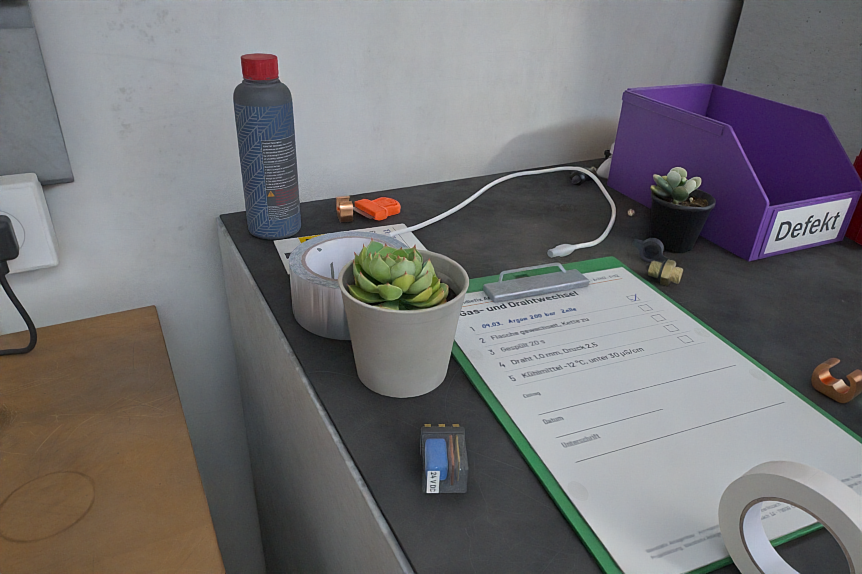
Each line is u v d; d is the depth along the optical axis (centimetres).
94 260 70.7
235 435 91.3
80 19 59.9
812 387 47.5
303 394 47.2
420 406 43.9
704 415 43.6
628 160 79.4
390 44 75.2
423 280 40.8
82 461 51.4
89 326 68.2
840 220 68.9
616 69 92.9
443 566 33.0
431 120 82.5
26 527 45.7
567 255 65.3
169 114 67.4
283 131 60.6
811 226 67.2
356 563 42.7
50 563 43.3
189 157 70.4
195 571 43.2
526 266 62.8
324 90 74.0
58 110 62.5
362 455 39.6
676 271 59.3
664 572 32.7
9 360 62.5
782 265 65.3
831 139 70.1
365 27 72.8
